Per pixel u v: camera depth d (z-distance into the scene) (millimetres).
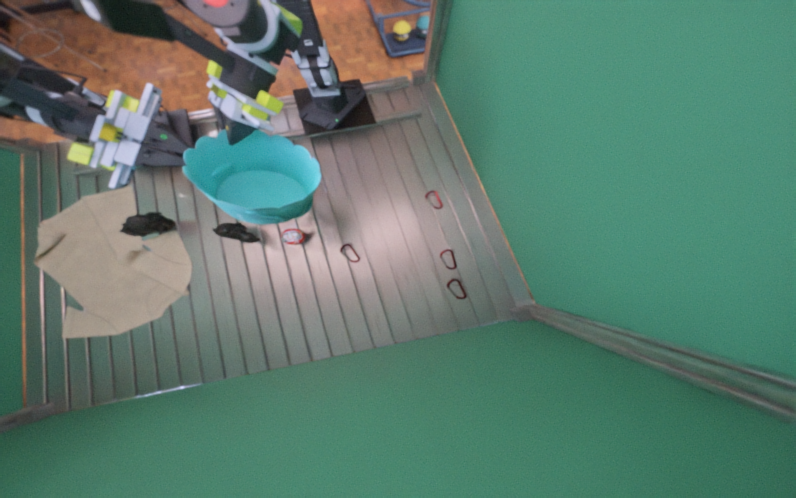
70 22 1946
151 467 312
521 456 224
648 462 196
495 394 324
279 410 393
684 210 255
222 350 610
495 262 661
